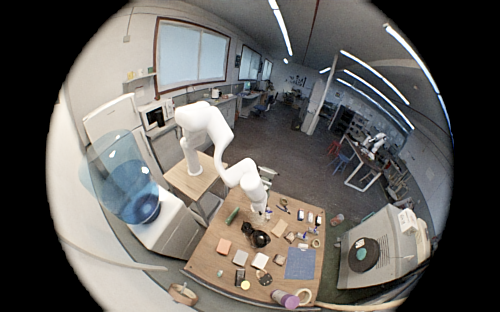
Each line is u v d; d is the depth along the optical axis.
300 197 1.845
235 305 0.293
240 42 2.271
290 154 2.702
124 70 0.567
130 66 0.609
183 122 0.387
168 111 1.225
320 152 3.058
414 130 1.370
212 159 1.025
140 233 0.361
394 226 0.243
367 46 0.638
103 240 0.120
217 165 0.421
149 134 1.013
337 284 0.388
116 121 0.544
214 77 2.294
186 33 0.987
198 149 2.023
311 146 3.207
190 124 0.366
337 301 0.288
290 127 3.953
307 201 1.803
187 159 0.763
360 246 0.370
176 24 0.700
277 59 5.694
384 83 1.414
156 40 0.656
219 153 0.418
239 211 0.727
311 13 0.605
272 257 0.540
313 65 4.385
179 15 0.571
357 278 0.282
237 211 0.706
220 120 0.414
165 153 1.313
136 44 0.461
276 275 0.463
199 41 1.320
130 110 0.641
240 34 2.035
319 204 1.779
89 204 0.156
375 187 2.362
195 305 0.175
